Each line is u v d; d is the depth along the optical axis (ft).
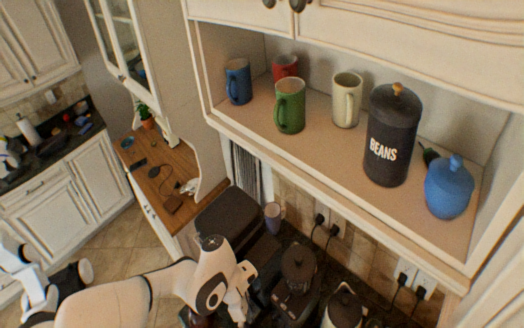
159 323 6.327
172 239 5.274
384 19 1.008
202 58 2.413
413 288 2.681
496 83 0.799
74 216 7.598
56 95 7.734
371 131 1.607
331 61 2.371
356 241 3.214
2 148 5.325
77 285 6.591
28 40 6.090
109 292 1.551
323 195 1.827
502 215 0.995
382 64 1.103
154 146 6.511
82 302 1.409
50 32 6.386
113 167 8.253
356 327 2.403
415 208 1.532
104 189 8.205
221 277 2.234
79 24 7.657
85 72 8.273
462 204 1.300
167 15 3.442
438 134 1.856
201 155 4.750
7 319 6.707
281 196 4.128
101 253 8.010
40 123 7.599
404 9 0.942
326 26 1.259
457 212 1.327
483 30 0.769
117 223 8.868
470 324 1.086
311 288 2.792
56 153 6.773
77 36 7.723
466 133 1.679
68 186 7.220
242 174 4.629
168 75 3.768
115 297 1.551
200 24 2.250
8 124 6.998
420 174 1.716
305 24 1.348
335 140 2.082
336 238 3.506
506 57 0.746
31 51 6.197
